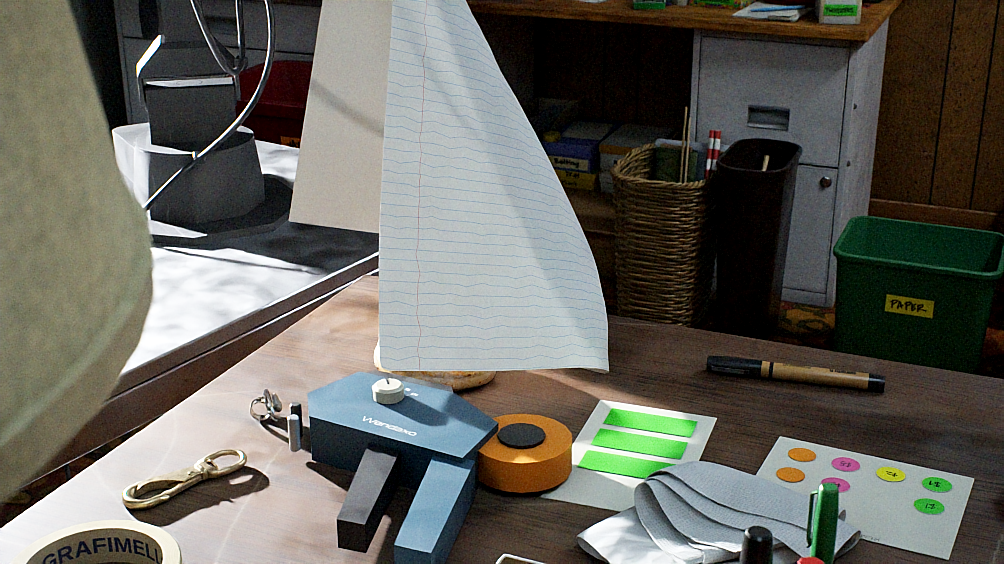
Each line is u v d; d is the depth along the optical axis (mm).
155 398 1079
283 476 879
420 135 950
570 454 864
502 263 978
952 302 2485
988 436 926
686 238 2767
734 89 2933
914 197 3456
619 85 3678
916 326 2533
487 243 973
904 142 3416
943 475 875
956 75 3306
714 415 957
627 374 1021
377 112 1101
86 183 228
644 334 1091
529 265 989
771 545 558
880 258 2508
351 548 784
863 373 992
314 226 1363
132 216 270
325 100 1093
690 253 3035
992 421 947
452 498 795
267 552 795
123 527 778
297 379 1015
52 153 216
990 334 2882
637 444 915
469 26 994
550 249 1005
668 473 817
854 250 2746
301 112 2920
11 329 196
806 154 2919
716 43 2913
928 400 978
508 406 972
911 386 1000
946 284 2476
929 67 3326
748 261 2734
